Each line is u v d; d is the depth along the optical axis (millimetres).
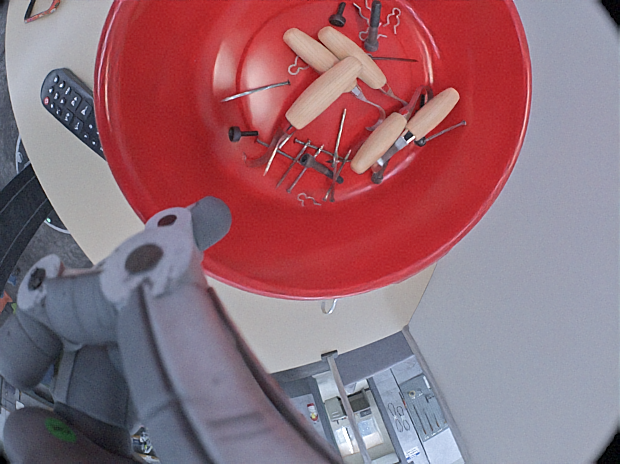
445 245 244
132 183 113
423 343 677
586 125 96
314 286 230
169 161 154
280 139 232
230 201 233
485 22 112
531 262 249
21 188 356
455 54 186
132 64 84
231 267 184
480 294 391
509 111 165
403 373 3158
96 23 102
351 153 290
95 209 238
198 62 174
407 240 270
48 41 75
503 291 321
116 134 94
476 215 227
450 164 262
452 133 254
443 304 540
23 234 365
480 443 316
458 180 251
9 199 295
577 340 132
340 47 176
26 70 76
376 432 5193
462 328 462
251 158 265
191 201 175
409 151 306
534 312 240
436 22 166
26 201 386
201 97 201
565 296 174
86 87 141
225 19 156
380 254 268
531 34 110
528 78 119
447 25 158
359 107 252
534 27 97
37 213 447
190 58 161
